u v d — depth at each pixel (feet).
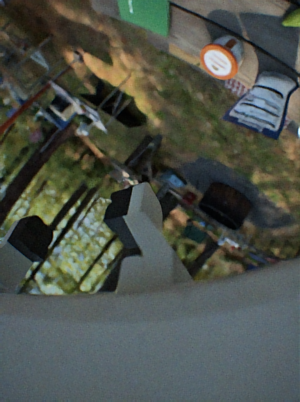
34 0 6.496
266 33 1.312
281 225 10.668
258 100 1.473
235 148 7.641
